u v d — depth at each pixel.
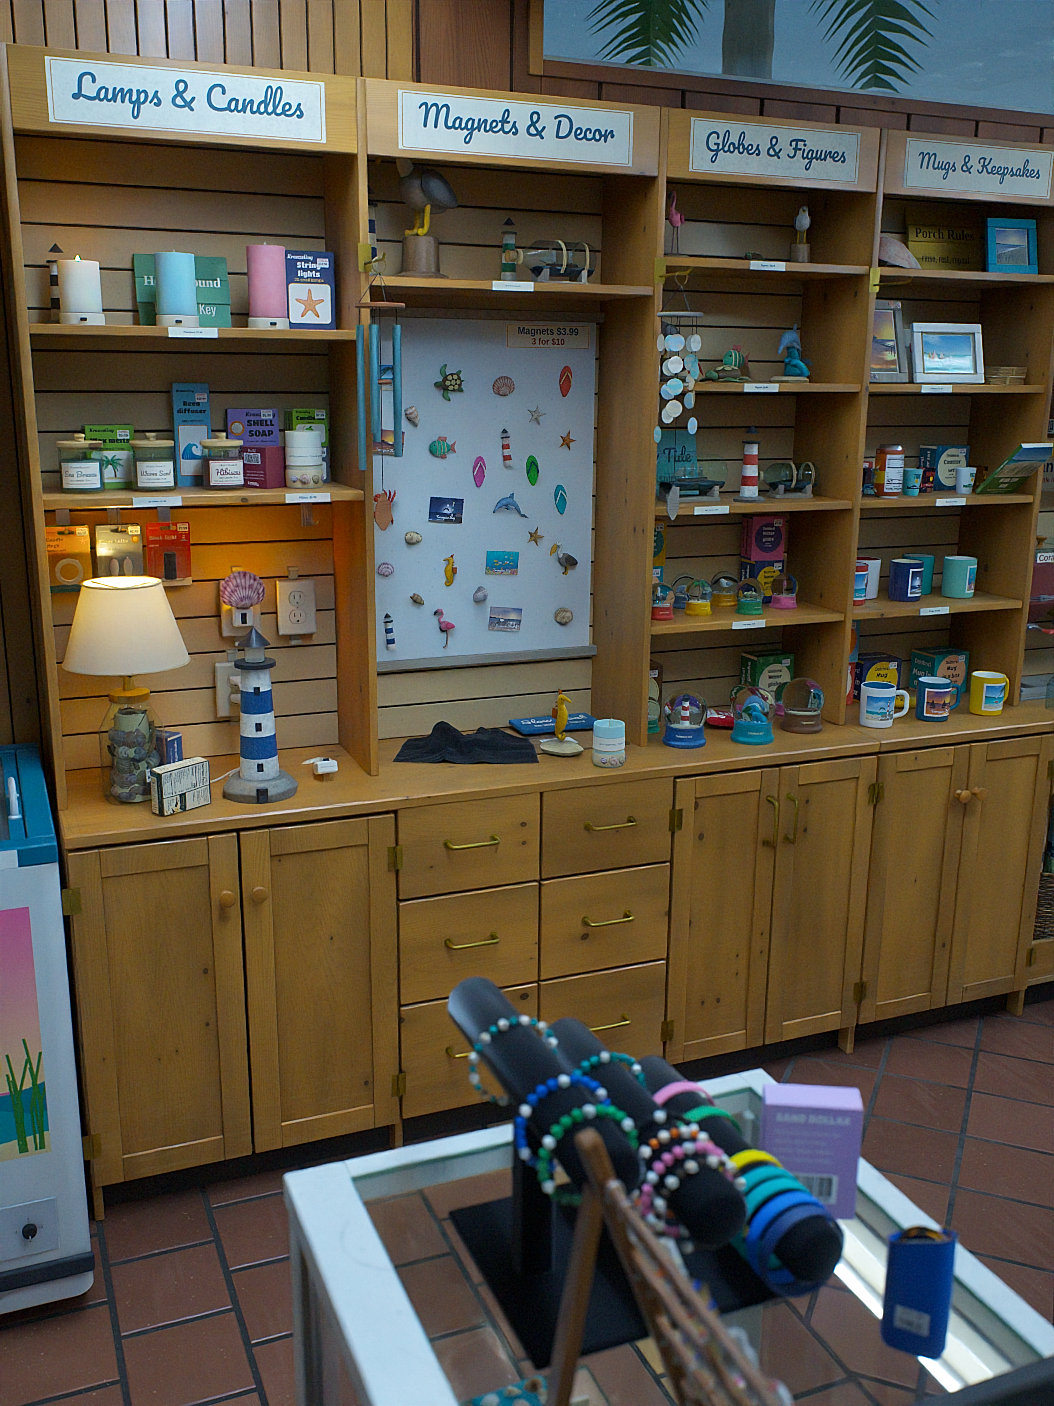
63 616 2.633
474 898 2.684
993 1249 2.500
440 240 2.747
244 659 2.532
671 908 2.883
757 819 2.920
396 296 2.739
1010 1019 3.398
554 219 2.831
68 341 2.518
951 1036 3.304
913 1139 2.857
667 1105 1.062
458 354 2.805
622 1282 0.957
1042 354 3.133
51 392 2.531
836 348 3.006
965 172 2.903
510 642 3.011
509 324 2.832
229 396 2.657
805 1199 0.930
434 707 2.992
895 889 3.127
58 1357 2.201
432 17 2.646
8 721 2.649
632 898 2.834
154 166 2.504
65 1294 2.260
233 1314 2.306
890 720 3.105
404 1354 0.895
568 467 2.964
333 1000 2.620
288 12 2.541
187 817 2.438
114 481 2.542
